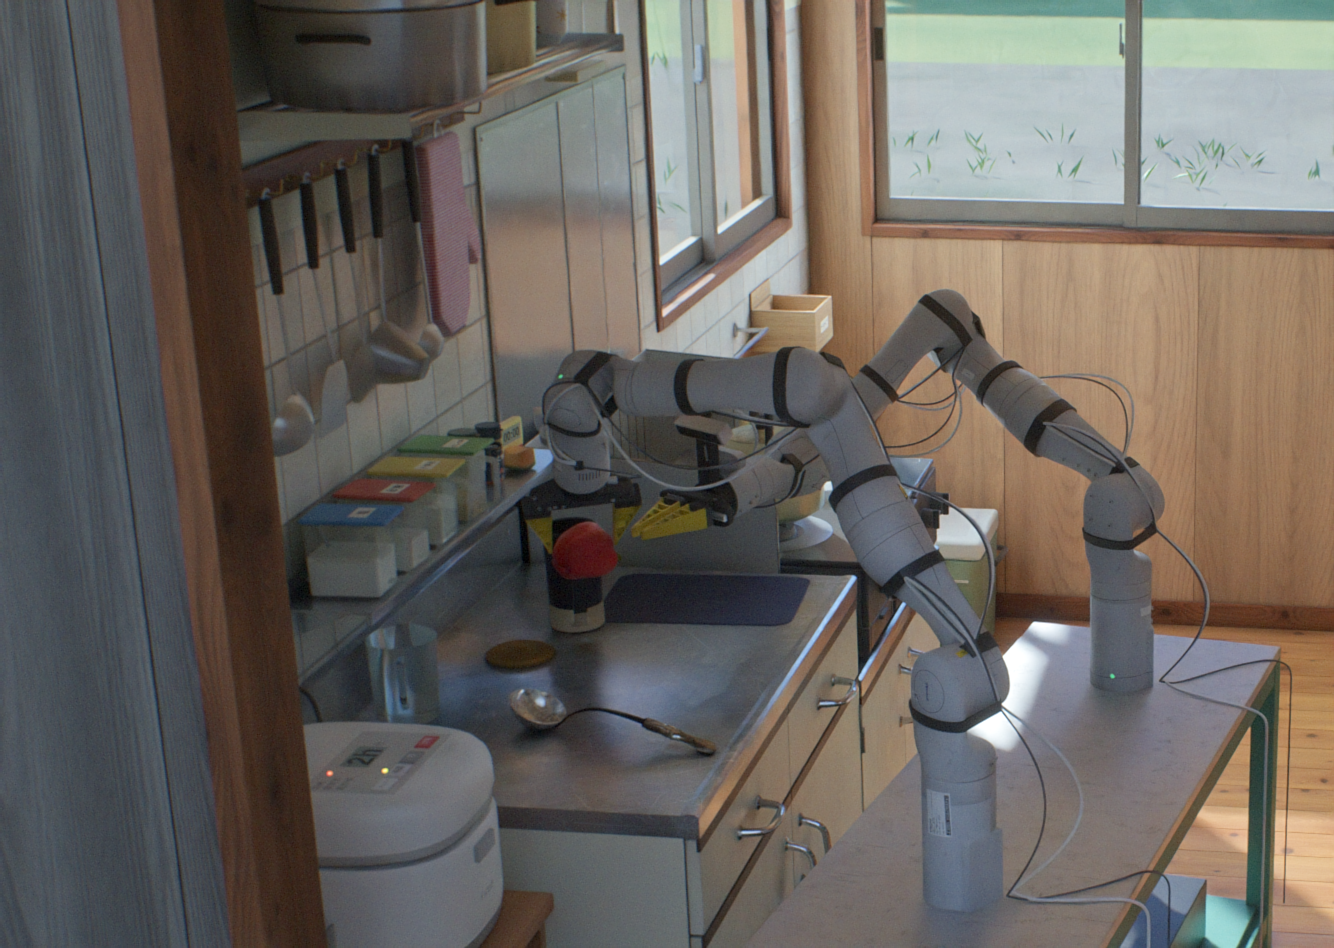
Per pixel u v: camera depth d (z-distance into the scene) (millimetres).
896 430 5885
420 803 2616
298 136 2782
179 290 1856
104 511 1930
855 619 3821
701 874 2996
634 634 3563
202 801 2004
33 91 1825
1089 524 3675
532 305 3908
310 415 2975
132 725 1989
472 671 3421
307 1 2778
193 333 1867
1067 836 3245
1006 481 5893
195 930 2045
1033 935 2977
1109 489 3632
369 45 2794
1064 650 3902
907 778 3423
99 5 1797
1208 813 4913
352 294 3234
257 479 1983
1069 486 5878
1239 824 4864
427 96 2843
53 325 1884
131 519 1929
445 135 3416
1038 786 3398
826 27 5593
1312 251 5623
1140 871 3137
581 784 3055
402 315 3401
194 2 1846
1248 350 5716
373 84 2811
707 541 3846
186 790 2003
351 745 2751
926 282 5758
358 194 3239
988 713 2968
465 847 2678
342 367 3088
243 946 2037
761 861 3292
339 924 2629
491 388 3752
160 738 1990
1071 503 5891
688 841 2981
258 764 2007
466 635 3557
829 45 5606
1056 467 5866
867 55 5600
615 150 4290
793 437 3745
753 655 3484
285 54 2818
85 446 1914
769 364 3036
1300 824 4865
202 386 1884
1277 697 3933
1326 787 5036
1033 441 3722
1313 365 5709
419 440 3411
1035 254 5705
